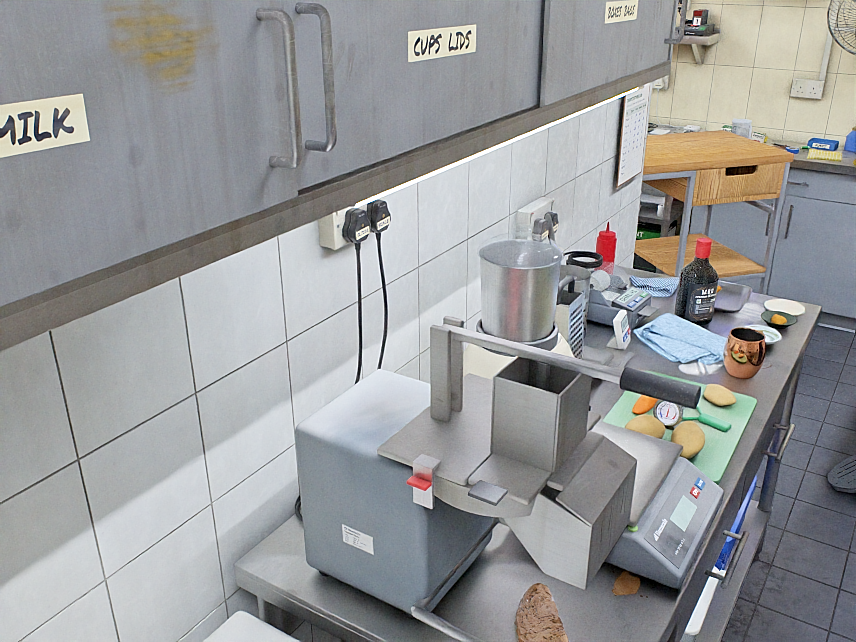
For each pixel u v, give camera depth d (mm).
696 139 3670
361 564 1221
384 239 1527
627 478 1092
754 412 1749
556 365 1025
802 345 2037
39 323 637
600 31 1472
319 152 910
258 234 826
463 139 1133
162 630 1250
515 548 1361
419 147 1073
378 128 994
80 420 1033
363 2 916
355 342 1522
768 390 1834
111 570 1134
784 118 4230
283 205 848
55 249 640
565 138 2144
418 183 1584
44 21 590
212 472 1266
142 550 1176
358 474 1150
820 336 4074
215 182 766
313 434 1177
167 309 1114
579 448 1086
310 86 873
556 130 2083
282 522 1453
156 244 724
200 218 761
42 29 591
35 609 1039
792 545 2669
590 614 1227
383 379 1313
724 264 3666
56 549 1046
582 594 1264
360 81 944
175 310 1127
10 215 602
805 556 2621
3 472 956
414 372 1738
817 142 4065
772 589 2489
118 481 1109
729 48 4251
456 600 1254
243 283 1230
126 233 694
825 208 3917
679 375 1899
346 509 1193
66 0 601
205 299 1171
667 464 1392
